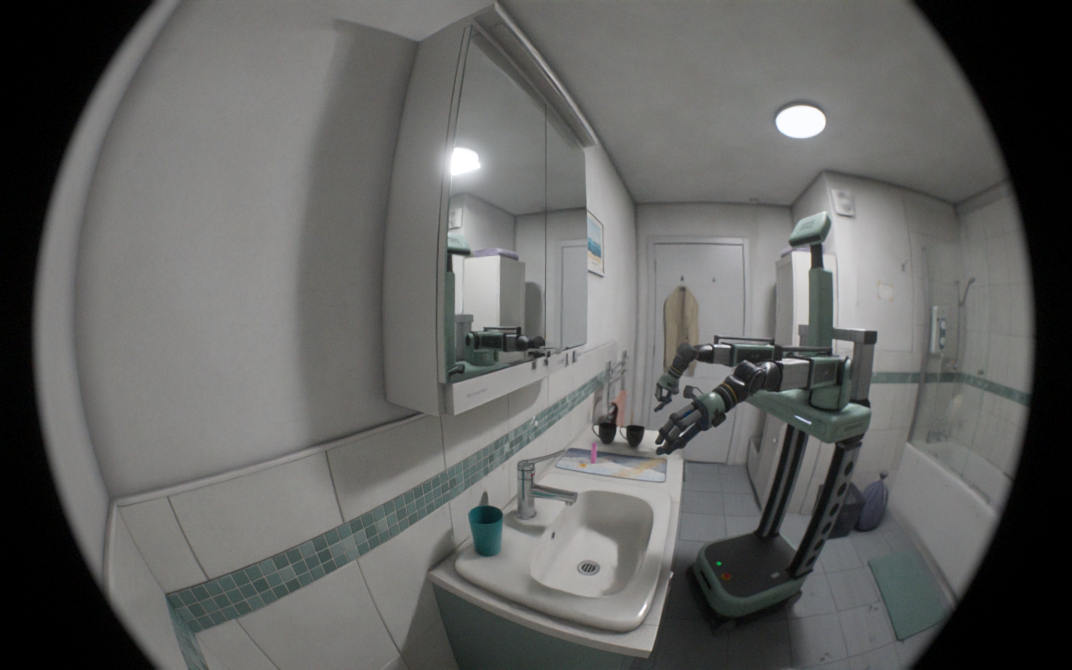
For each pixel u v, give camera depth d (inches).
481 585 19.01
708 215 96.57
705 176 75.89
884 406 44.94
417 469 20.51
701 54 30.23
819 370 24.83
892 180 36.65
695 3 20.36
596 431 54.74
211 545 6.51
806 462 58.18
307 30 8.72
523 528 26.40
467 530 25.59
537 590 18.28
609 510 32.78
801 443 41.51
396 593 16.99
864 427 24.02
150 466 4.83
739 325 94.68
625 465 40.80
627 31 29.13
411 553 19.09
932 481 22.42
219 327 9.04
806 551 29.61
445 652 20.55
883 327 45.61
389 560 17.07
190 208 6.82
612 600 16.75
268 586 8.60
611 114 53.07
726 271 95.60
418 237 16.44
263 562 8.93
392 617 16.04
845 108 26.09
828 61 18.65
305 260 13.17
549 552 26.67
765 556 38.19
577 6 25.37
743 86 34.41
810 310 35.59
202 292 8.11
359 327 16.75
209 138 6.62
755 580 33.27
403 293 17.17
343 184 14.56
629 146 66.11
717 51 28.36
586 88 45.05
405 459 19.52
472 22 14.38
